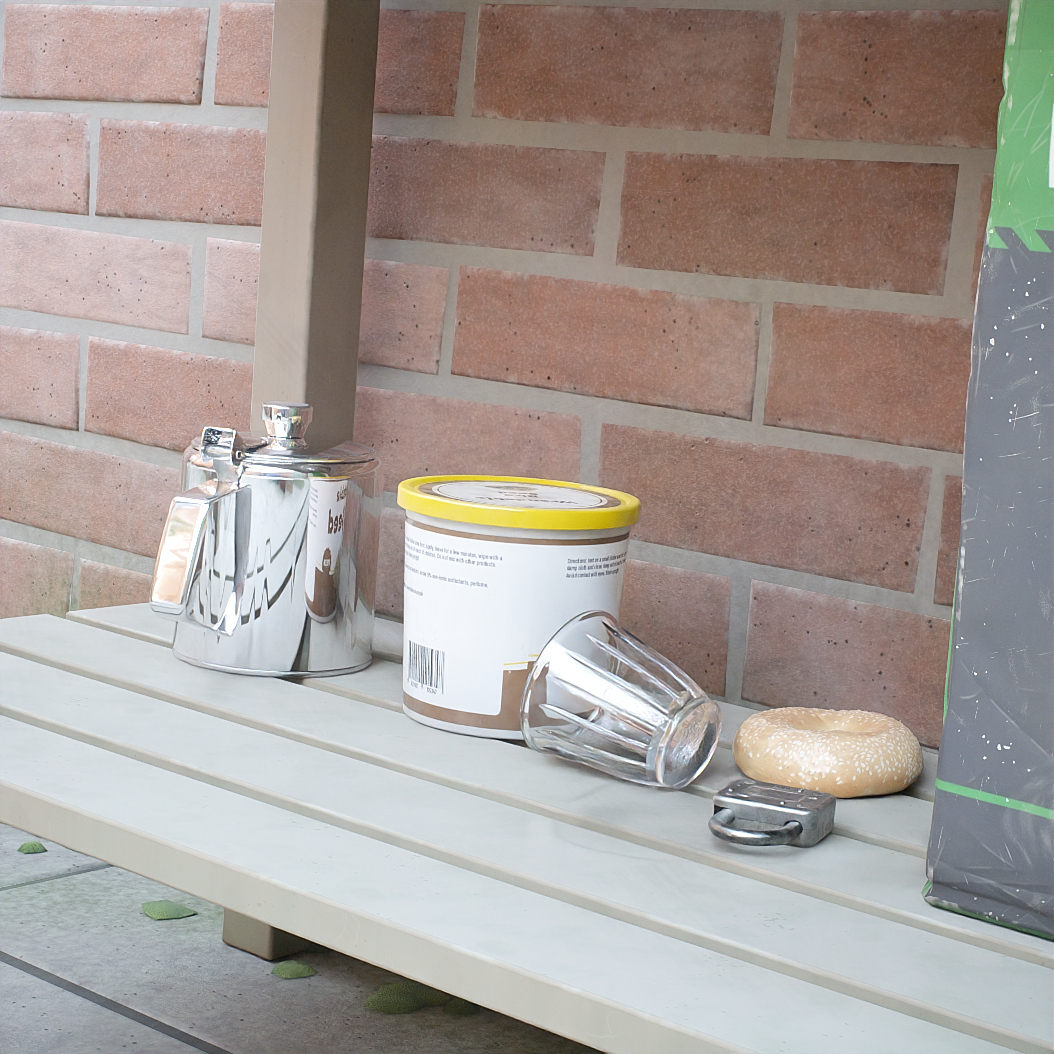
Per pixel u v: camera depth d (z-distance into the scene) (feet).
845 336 3.909
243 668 3.873
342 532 3.879
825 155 3.923
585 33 4.237
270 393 4.489
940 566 3.813
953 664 2.811
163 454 5.090
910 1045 2.374
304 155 4.388
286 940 4.618
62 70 5.222
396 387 4.614
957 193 3.762
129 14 5.061
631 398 4.218
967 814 2.804
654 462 4.197
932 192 3.787
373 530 3.951
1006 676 2.760
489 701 3.541
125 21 5.071
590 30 4.229
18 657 3.884
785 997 2.492
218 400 4.945
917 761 3.403
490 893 2.783
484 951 2.571
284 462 3.833
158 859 2.911
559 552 3.507
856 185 3.881
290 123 4.408
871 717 3.492
